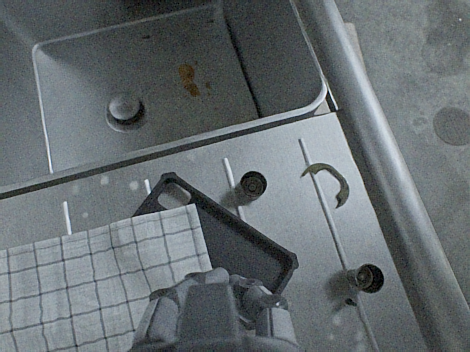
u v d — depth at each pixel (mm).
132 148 626
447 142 1265
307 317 262
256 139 299
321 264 272
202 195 269
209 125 619
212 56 658
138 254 256
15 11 596
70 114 642
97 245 270
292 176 291
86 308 257
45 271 265
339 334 259
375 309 264
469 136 1275
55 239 270
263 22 447
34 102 624
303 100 380
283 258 267
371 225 281
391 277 271
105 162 289
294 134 301
